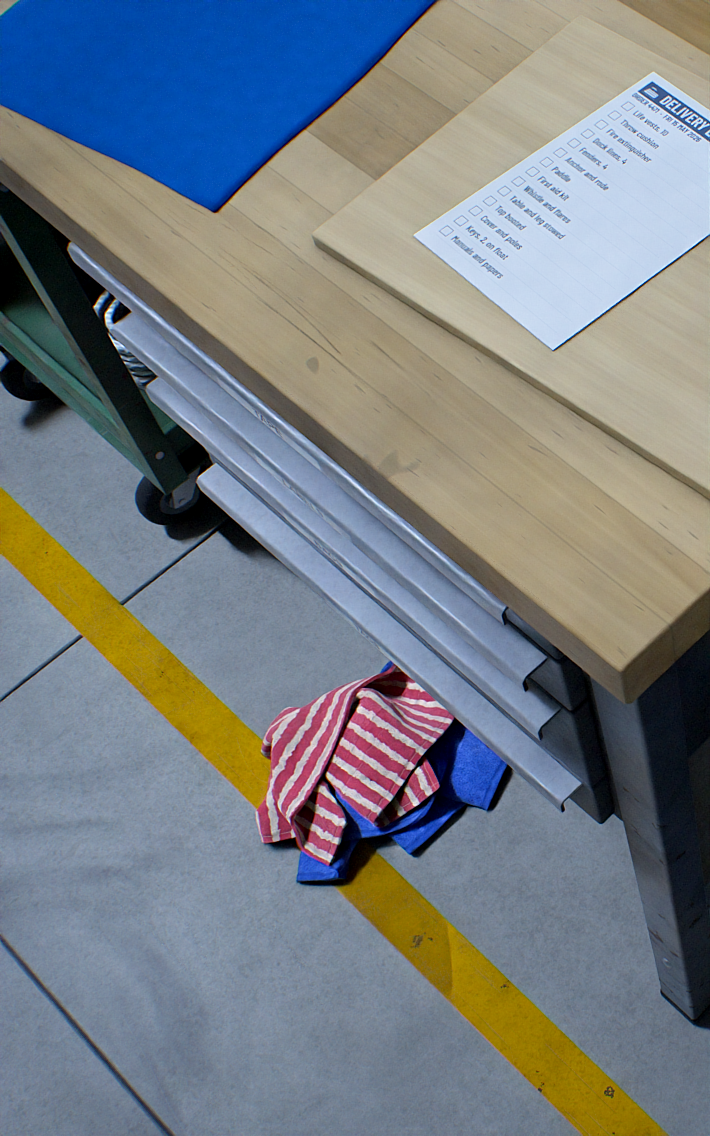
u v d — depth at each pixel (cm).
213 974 172.0
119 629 195.5
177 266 104.4
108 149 110.3
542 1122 162.2
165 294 103.3
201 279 103.7
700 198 103.7
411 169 106.5
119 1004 170.7
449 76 112.9
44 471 208.9
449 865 177.4
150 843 180.4
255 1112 164.0
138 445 182.1
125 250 105.3
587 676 109.1
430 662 129.4
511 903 174.7
